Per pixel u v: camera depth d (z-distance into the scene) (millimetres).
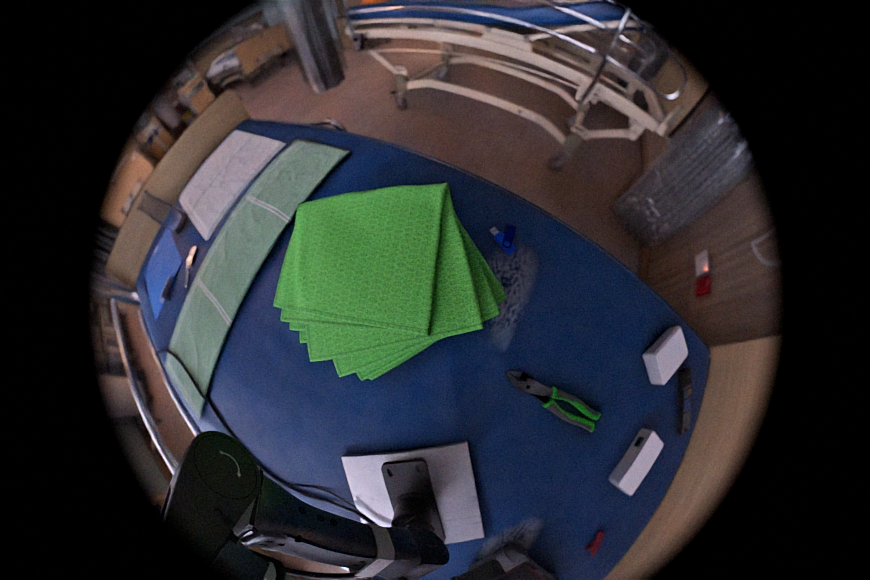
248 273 400
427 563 158
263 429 340
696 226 702
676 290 785
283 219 429
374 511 298
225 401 346
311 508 141
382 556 140
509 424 349
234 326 385
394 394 362
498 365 374
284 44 1633
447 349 379
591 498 303
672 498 269
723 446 209
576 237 435
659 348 334
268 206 441
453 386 366
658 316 388
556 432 342
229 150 528
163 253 439
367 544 143
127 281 405
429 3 564
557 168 1354
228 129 597
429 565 159
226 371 361
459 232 322
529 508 306
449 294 310
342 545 125
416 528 214
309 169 463
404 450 340
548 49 795
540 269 415
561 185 1340
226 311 381
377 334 304
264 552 720
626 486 269
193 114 1960
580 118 1238
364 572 126
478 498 315
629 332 380
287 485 311
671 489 294
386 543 158
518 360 376
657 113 602
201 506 53
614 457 322
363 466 321
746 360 243
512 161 1381
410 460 322
